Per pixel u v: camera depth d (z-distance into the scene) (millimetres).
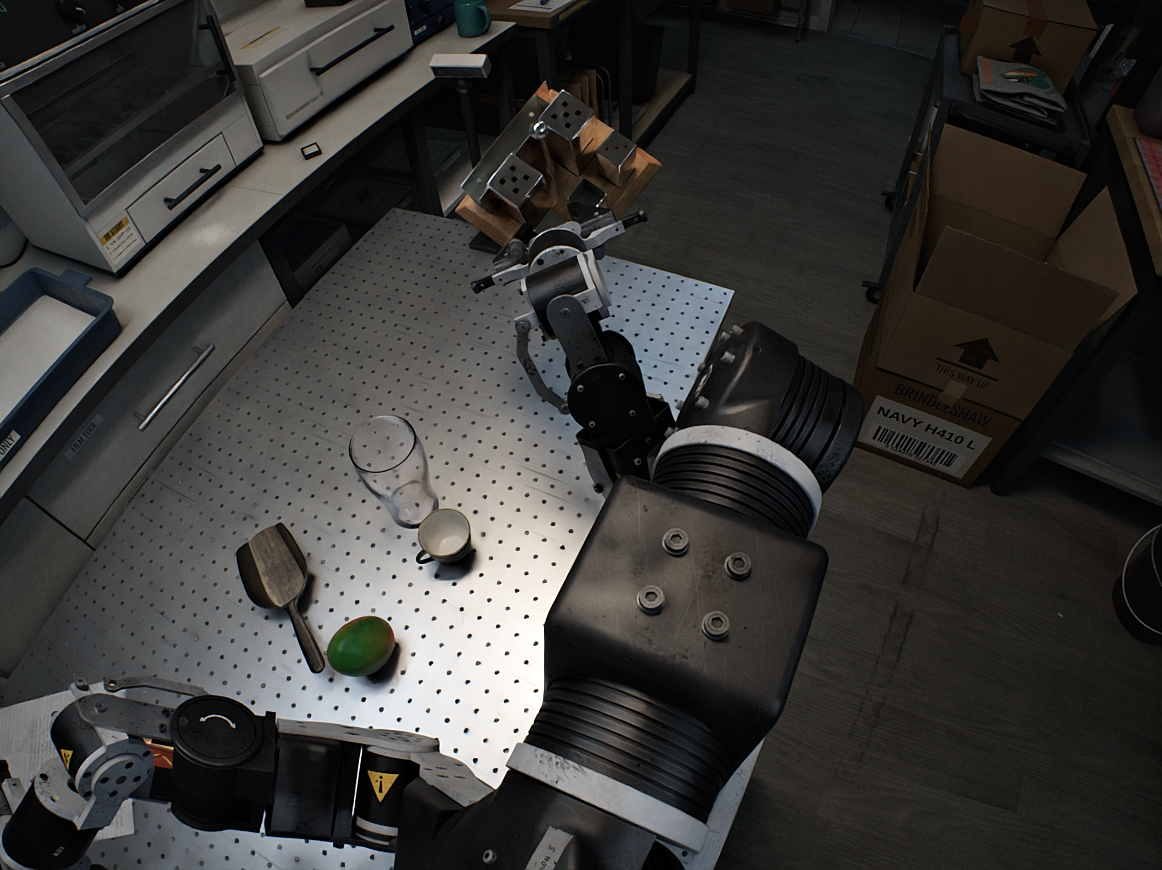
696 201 2449
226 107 1042
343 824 400
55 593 890
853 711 1362
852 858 1178
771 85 3066
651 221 2384
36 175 808
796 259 2229
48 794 314
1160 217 970
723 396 355
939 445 1595
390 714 693
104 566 815
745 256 2246
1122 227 1477
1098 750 1224
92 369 865
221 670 725
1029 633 1414
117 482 967
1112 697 1288
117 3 761
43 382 789
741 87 3049
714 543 285
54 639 748
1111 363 1141
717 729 264
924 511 1636
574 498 839
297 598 748
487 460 883
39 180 818
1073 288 1045
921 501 1654
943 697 1355
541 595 767
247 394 978
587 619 270
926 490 1672
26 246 1066
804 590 271
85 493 907
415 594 775
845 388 377
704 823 265
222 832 614
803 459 360
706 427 350
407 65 1384
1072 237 1308
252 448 916
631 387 506
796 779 1290
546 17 1521
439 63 848
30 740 665
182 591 788
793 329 2032
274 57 1070
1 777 358
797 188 2489
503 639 738
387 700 702
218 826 367
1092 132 1359
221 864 593
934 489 1671
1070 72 1357
